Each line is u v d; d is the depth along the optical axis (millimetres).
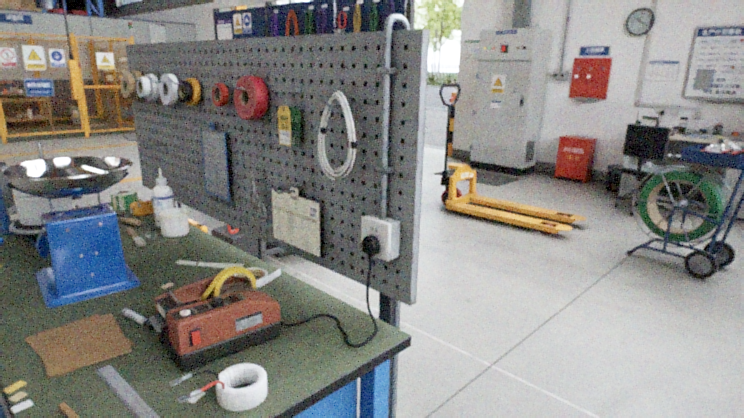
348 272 1235
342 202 1198
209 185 1644
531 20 6452
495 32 6325
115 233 1271
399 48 979
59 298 1209
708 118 5289
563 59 6257
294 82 1240
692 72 5295
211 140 1575
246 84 1315
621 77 5818
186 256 1519
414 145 1000
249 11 4818
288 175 1339
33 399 864
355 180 1149
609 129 6028
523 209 4674
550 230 4138
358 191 1149
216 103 1468
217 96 1481
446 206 4785
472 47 7143
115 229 1269
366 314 1182
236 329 991
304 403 884
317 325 1128
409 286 1090
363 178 1128
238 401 836
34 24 10334
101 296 1250
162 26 12203
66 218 1212
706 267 3314
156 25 12096
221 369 959
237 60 1407
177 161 1834
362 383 1131
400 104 1006
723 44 5059
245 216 1551
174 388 900
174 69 1703
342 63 1103
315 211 1244
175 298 993
